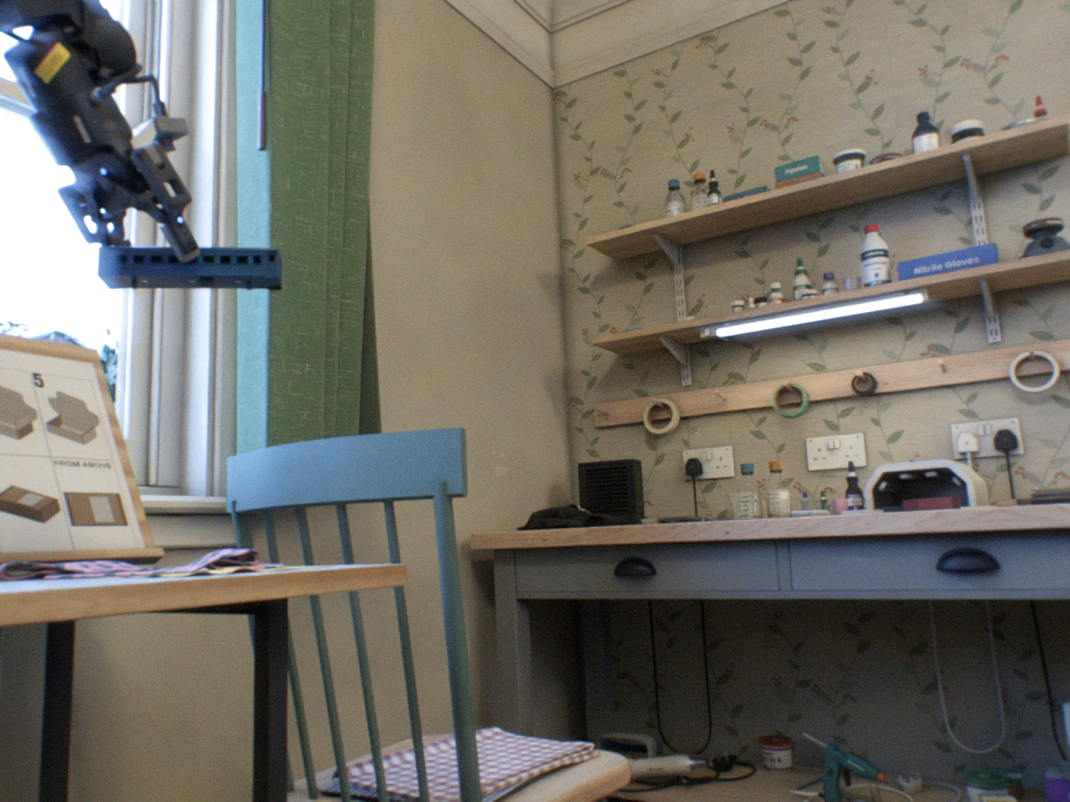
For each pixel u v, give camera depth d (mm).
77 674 1264
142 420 1503
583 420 2602
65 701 1067
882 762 2040
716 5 2518
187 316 1579
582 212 2691
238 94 1572
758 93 2413
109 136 737
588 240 2432
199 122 1630
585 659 2350
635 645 2423
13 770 1173
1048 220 1829
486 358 2287
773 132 2375
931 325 2093
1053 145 1913
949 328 2070
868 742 2062
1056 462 1917
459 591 960
